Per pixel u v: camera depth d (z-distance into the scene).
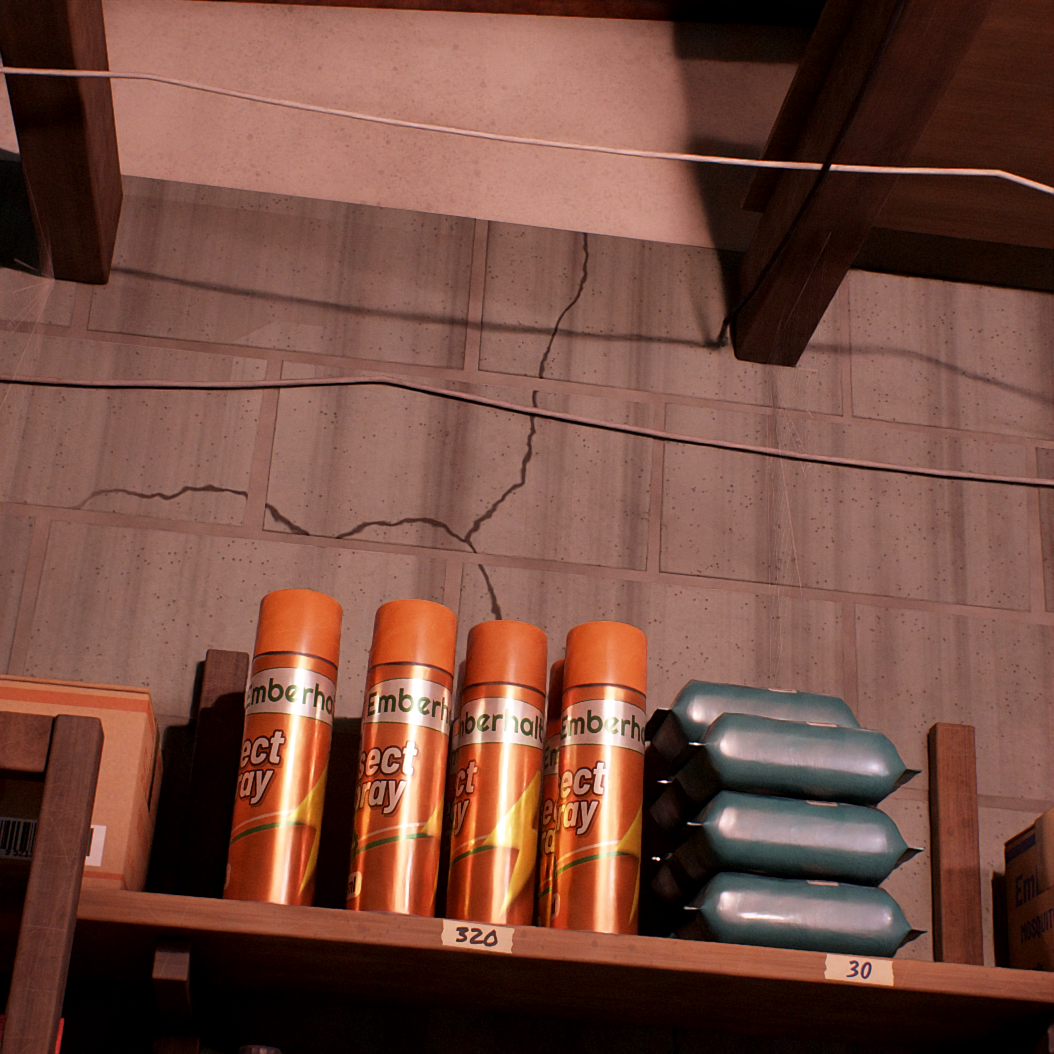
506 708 1.413
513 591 1.687
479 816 1.381
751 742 1.404
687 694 1.525
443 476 1.723
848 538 1.752
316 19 1.915
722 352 1.813
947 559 1.757
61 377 1.713
